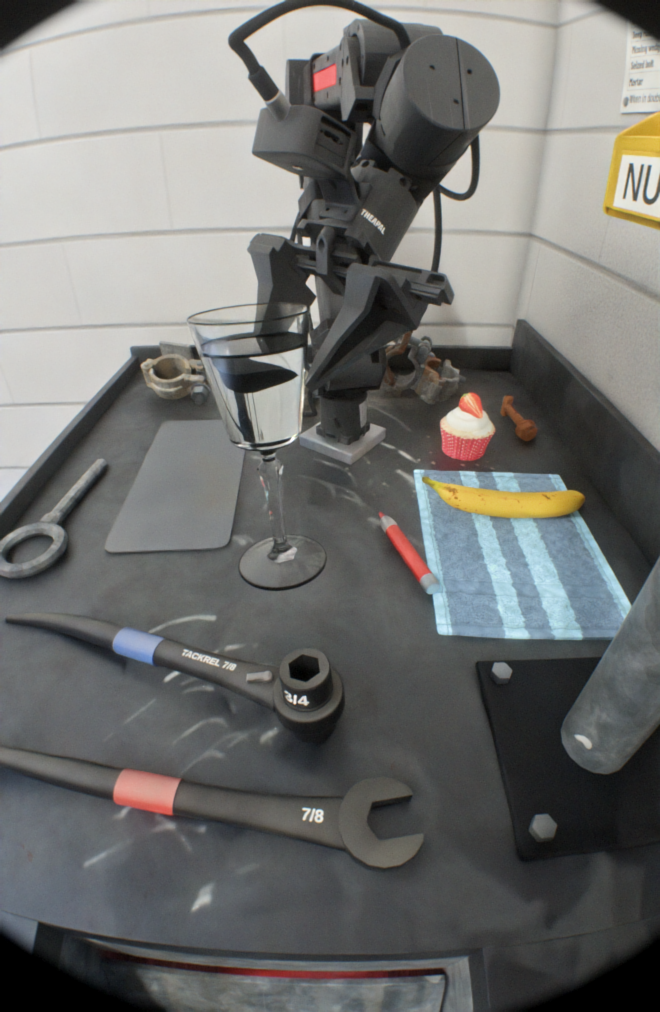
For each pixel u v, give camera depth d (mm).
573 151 606
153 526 502
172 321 872
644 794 279
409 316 306
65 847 261
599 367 579
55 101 651
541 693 343
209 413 717
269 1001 279
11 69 610
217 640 391
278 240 331
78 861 255
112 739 320
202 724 332
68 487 563
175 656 345
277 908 242
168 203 753
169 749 317
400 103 250
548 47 612
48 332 879
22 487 521
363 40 285
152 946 235
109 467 598
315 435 631
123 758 310
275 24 605
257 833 275
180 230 779
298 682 293
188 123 684
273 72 645
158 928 230
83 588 434
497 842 270
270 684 320
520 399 761
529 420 643
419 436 663
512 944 224
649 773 290
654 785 283
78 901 237
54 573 449
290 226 778
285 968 280
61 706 339
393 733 329
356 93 297
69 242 784
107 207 753
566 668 360
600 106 523
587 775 293
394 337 325
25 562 441
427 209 761
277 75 647
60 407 975
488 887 249
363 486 567
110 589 434
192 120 681
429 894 248
